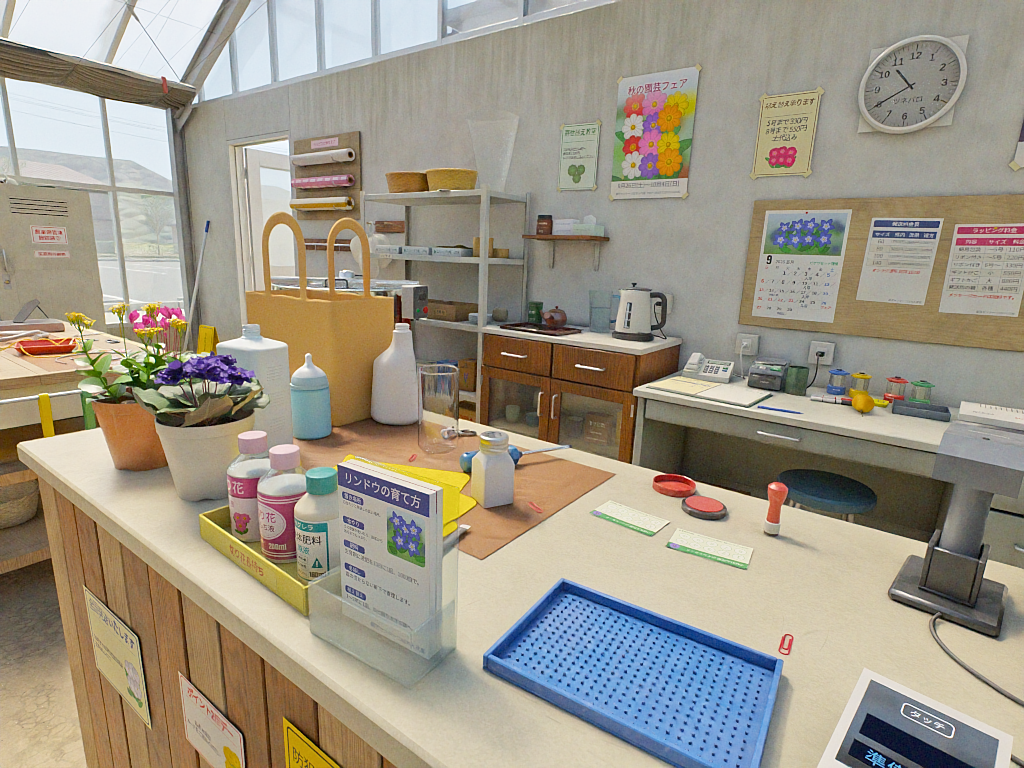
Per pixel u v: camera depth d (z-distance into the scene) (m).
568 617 0.525
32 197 3.791
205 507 0.722
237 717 0.604
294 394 0.966
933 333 1.970
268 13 3.961
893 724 0.367
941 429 1.693
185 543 0.633
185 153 4.893
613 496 0.805
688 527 0.720
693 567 0.626
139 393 0.699
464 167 3.104
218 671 0.614
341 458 0.906
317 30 3.687
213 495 0.740
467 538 0.667
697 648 0.490
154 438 0.822
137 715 0.825
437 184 2.846
